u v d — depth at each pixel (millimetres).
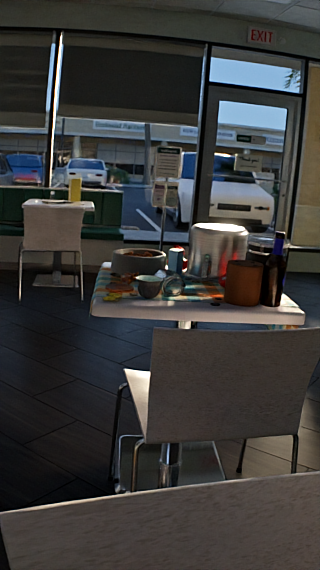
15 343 2908
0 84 4749
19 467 1694
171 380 1170
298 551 555
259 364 1172
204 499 535
